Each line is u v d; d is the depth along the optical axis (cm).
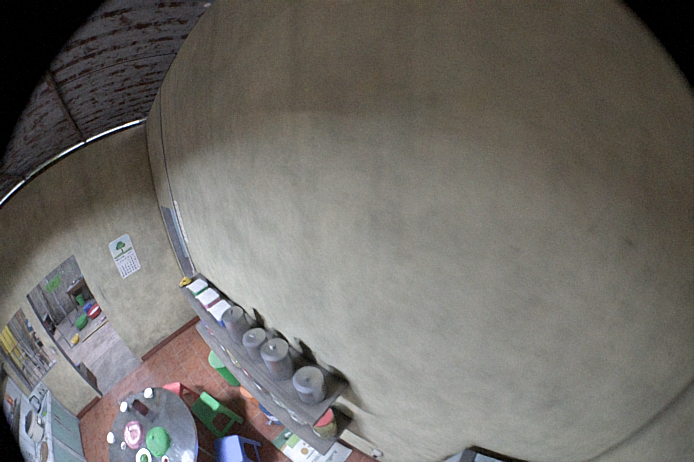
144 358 221.4
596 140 14.9
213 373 233.1
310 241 60.0
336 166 43.5
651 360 16.8
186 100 62.8
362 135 36.8
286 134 45.6
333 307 69.3
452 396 59.4
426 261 43.5
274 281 83.9
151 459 76.5
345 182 44.5
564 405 36.8
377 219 45.0
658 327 15.0
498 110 22.4
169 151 102.2
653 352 16.3
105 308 156.2
